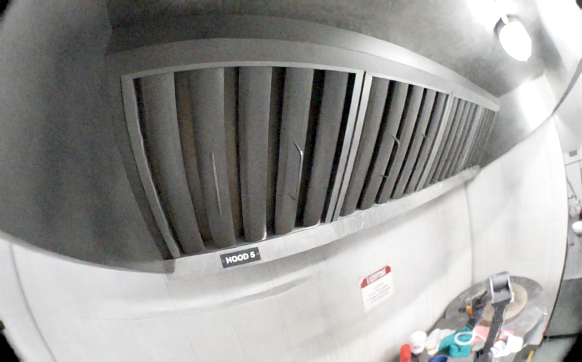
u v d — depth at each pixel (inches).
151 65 10.41
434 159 31.83
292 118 17.05
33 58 2.15
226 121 16.41
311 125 19.92
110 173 10.39
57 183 4.63
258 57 13.22
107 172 9.94
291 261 31.67
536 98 26.08
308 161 22.07
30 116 2.77
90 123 7.80
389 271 37.74
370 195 27.66
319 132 19.13
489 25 12.52
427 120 25.02
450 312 38.02
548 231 25.08
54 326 11.45
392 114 21.62
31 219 2.70
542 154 27.83
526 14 7.48
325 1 12.40
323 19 14.47
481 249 49.41
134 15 8.62
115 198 10.69
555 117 21.52
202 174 16.38
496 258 43.11
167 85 11.78
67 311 14.73
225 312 26.32
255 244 22.77
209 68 12.40
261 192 19.77
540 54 13.77
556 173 23.28
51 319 11.69
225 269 21.00
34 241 2.61
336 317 32.08
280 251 23.58
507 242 39.79
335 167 22.56
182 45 10.67
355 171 23.88
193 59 11.50
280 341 27.84
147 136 14.05
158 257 17.55
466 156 40.11
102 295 19.36
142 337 20.07
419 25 15.15
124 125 11.68
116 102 10.61
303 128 18.03
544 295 16.29
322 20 14.58
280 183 20.29
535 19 7.15
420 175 32.50
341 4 12.81
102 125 9.42
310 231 25.36
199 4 10.25
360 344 32.38
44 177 3.77
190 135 15.69
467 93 26.70
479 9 10.61
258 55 13.14
